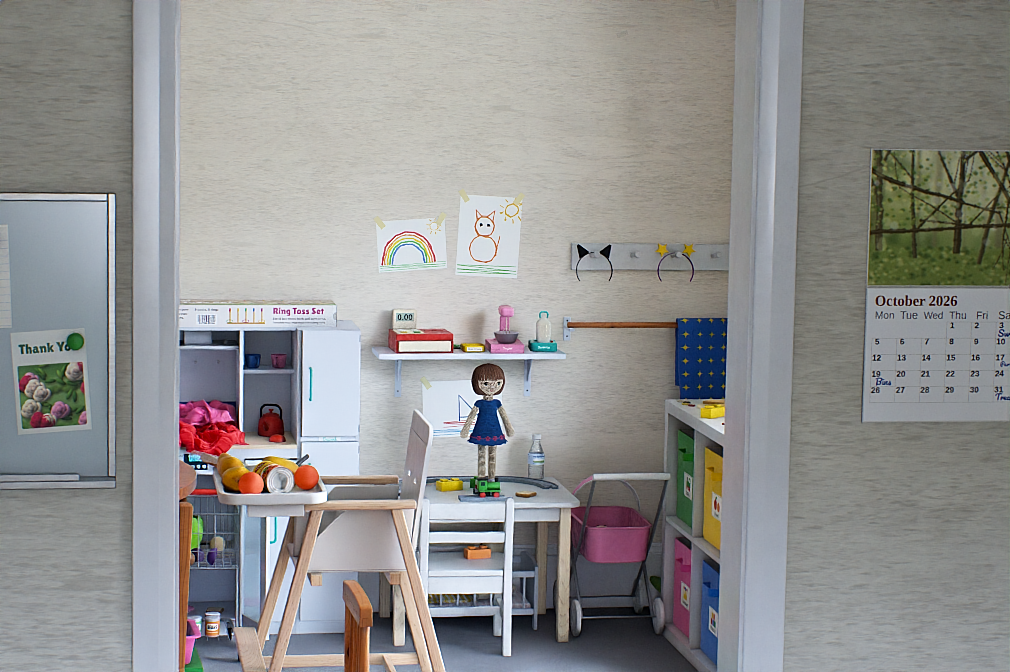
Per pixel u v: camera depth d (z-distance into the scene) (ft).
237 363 25.175
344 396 24.696
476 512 23.946
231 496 19.128
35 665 11.290
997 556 12.046
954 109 11.737
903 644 12.015
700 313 26.297
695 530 23.924
